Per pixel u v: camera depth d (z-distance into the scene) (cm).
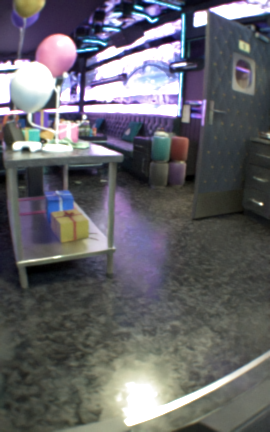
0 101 761.4
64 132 181.1
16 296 145.7
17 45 605.5
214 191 273.7
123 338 124.1
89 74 804.6
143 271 181.3
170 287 165.7
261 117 272.1
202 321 137.2
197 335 127.4
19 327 123.2
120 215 274.1
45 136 180.6
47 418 78.1
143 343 121.7
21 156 131.4
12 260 181.3
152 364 109.7
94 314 138.9
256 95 258.3
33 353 109.0
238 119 256.9
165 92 460.1
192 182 424.7
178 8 355.9
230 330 130.2
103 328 129.6
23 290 149.4
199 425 51.0
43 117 201.5
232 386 84.2
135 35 445.1
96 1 349.8
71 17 429.1
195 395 81.5
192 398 80.3
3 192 326.6
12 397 83.9
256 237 241.9
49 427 74.3
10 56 690.3
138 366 108.4
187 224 262.2
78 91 861.5
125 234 233.5
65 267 179.4
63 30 518.3
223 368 106.6
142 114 527.8
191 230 249.3
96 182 389.2
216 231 250.2
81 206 292.2
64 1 338.7
